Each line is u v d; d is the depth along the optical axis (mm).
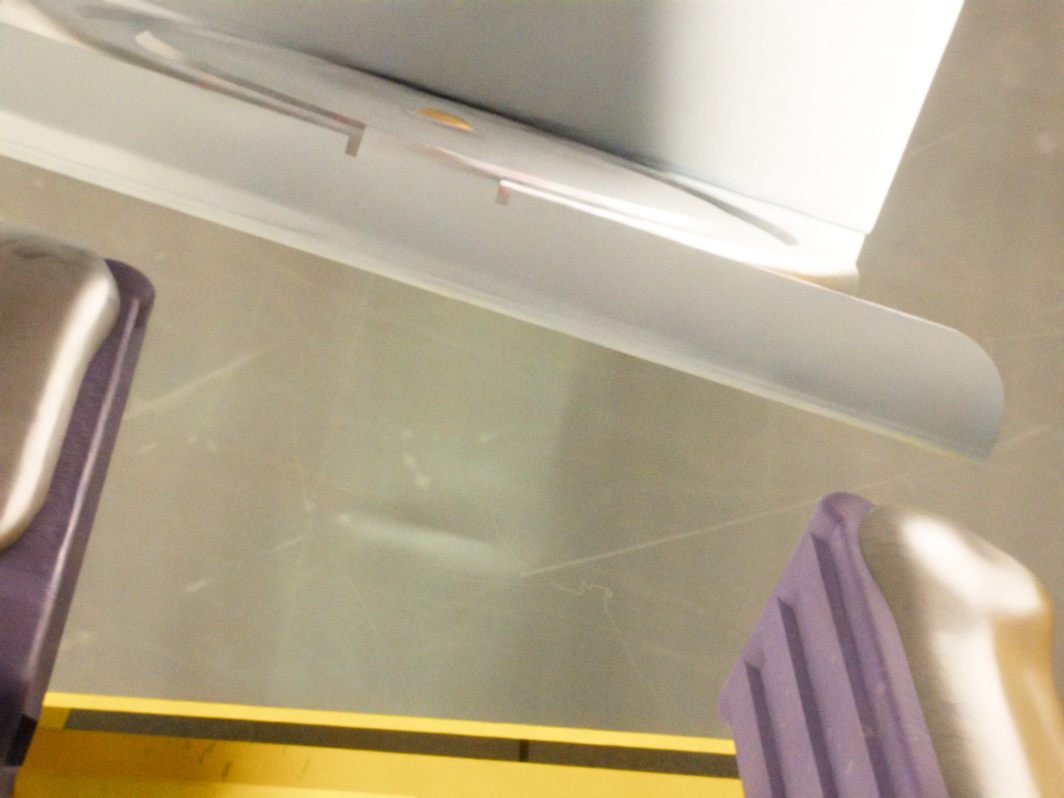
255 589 222
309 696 226
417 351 211
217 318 211
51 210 208
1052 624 132
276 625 224
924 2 193
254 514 219
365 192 139
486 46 196
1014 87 198
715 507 216
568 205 140
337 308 210
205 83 144
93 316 120
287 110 143
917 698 121
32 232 124
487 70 197
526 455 215
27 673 98
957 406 142
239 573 222
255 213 139
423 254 139
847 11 194
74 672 227
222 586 222
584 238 139
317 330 211
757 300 140
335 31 197
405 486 217
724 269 140
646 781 960
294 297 210
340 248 139
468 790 949
